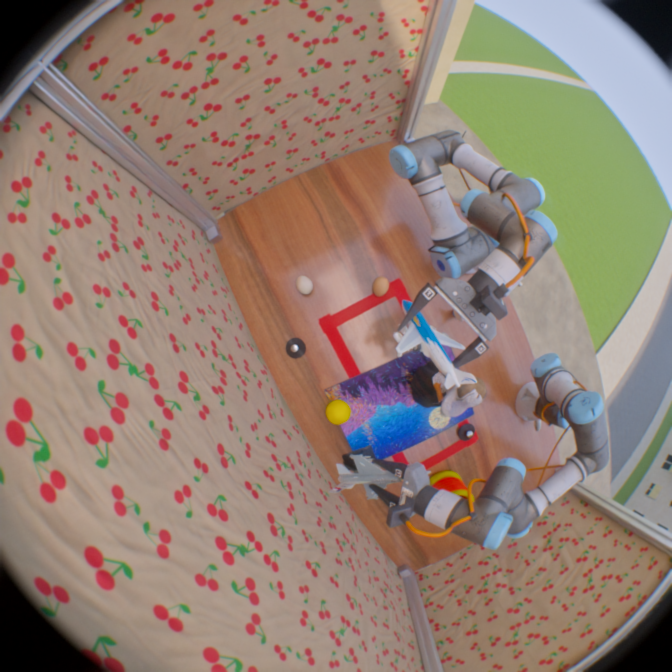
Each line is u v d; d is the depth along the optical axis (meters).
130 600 0.060
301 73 0.349
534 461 0.677
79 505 0.082
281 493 0.395
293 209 0.708
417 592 0.530
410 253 0.702
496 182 0.370
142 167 0.332
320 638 0.174
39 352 0.104
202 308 0.479
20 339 0.083
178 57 0.181
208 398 0.355
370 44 0.312
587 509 0.451
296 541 0.335
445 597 0.483
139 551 0.107
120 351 0.217
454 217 0.481
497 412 0.685
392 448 0.679
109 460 0.138
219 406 0.371
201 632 0.082
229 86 0.306
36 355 0.100
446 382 0.348
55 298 0.135
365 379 0.686
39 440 0.076
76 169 0.169
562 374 0.460
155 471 0.184
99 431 0.144
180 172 0.457
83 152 0.178
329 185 0.711
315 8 0.187
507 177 0.350
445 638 0.310
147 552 0.114
